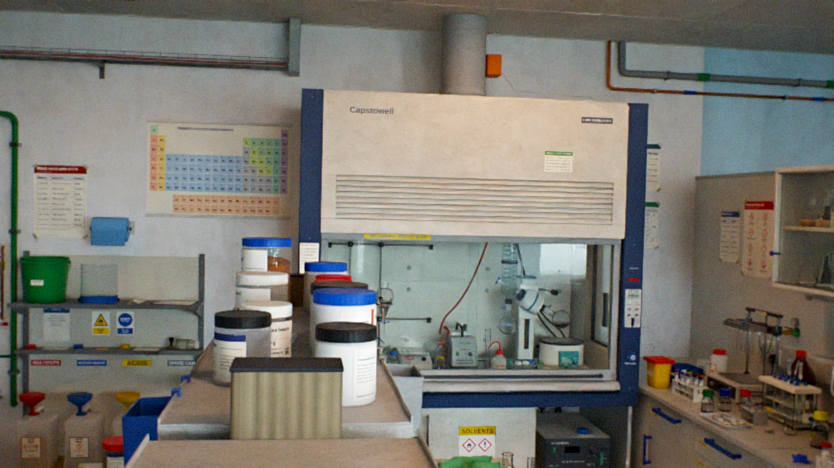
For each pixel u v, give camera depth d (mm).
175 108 4747
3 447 4692
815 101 5272
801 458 3023
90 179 4700
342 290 1445
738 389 3903
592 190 4192
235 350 1215
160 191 4753
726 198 4796
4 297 4650
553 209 4172
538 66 5021
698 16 4361
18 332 4679
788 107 5248
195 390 1195
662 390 4215
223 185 4799
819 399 3882
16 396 4661
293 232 4864
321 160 3997
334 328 1130
